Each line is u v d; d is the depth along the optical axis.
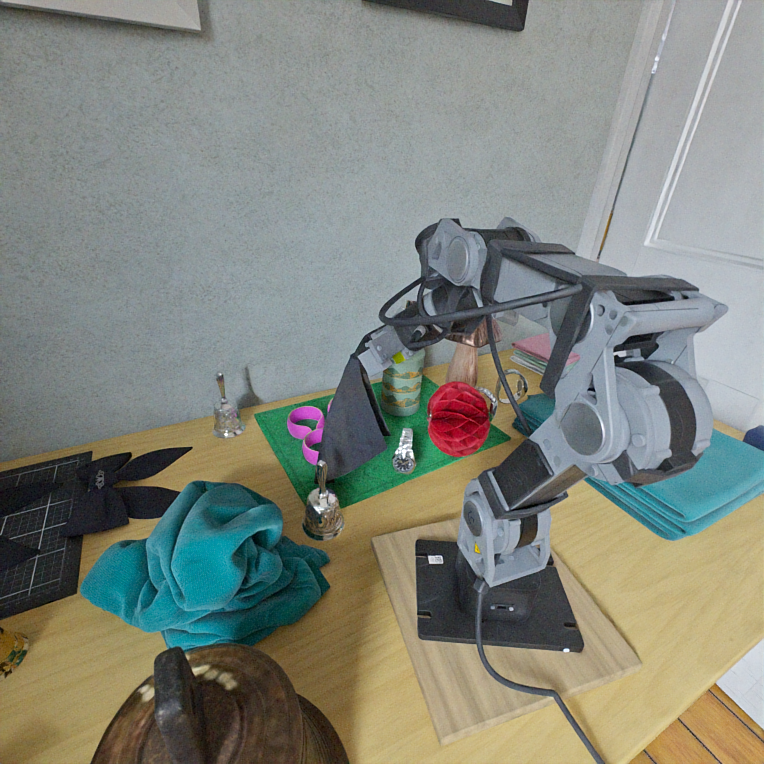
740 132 0.884
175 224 0.688
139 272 0.695
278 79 0.662
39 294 0.646
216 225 0.716
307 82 0.682
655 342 0.304
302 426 0.760
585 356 0.266
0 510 0.601
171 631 0.440
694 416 0.254
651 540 0.601
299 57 0.661
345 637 0.468
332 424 0.622
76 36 0.540
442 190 0.886
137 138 0.615
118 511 0.596
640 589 0.532
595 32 0.882
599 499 0.670
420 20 0.717
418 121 0.795
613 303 0.243
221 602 0.400
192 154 0.655
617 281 0.251
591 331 0.258
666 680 0.440
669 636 0.481
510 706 0.400
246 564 0.424
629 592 0.528
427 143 0.823
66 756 0.370
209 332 0.795
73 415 0.751
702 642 0.476
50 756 0.370
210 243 0.725
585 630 0.466
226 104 0.645
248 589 0.452
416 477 0.700
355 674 0.435
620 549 0.585
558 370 0.286
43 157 0.578
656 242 1.073
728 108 0.895
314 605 0.500
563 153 0.989
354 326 0.941
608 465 0.274
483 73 0.811
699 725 1.060
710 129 0.930
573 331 0.265
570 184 1.043
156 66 0.588
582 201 1.089
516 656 0.440
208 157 0.666
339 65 0.692
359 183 0.797
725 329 0.962
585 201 1.094
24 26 0.516
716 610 0.510
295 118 0.697
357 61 0.701
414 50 0.734
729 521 0.637
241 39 0.618
